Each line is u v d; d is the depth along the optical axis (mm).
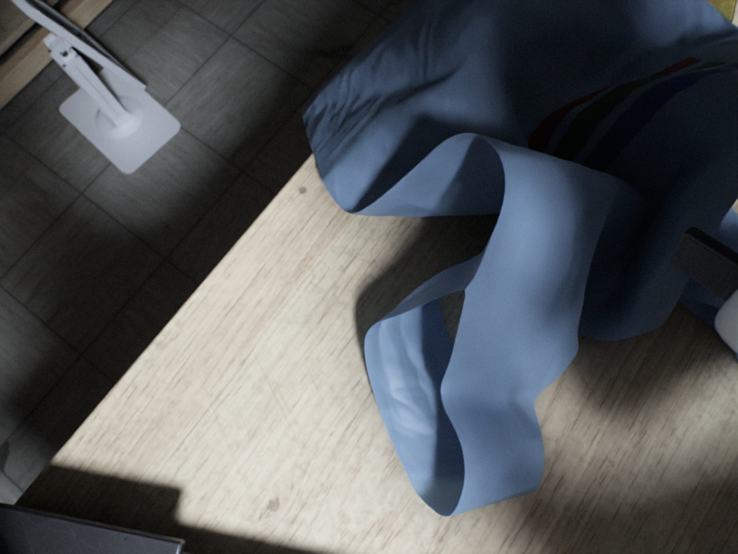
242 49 1409
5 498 1132
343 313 301
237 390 292
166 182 1314
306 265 309
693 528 269
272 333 299
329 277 307
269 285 307
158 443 285
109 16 1446
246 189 1304
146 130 1346
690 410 283
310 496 277
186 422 288
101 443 286
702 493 273
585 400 286
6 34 1240
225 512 276
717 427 281
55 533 241
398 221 315
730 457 277
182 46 1415
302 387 291
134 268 1258
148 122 1351
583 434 282
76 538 240
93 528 241
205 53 1408
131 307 1234
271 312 303
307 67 1390
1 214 1302
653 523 270
